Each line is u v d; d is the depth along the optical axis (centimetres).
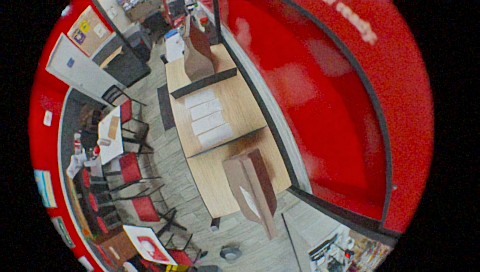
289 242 116.6
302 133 28.8
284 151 44.6
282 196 140.6
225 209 36.8
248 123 44.3
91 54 62.8
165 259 53.5
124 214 122.6
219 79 47.1
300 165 32.5
